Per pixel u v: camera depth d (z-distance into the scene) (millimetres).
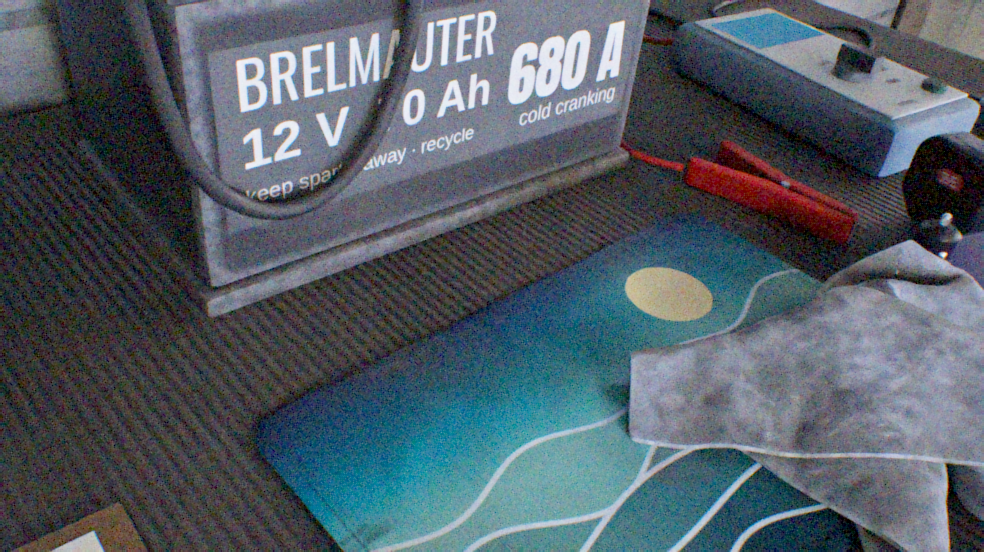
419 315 405
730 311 425
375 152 403
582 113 487
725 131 593
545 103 462
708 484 333
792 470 335
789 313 376
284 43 342
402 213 437
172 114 310
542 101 460
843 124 555
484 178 463
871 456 330
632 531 312
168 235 409
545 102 462
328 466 325
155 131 371
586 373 379
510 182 479
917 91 573
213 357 370
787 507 328
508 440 343
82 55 426
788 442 339
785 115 591
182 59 321
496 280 432
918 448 329
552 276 436
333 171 393
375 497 315
